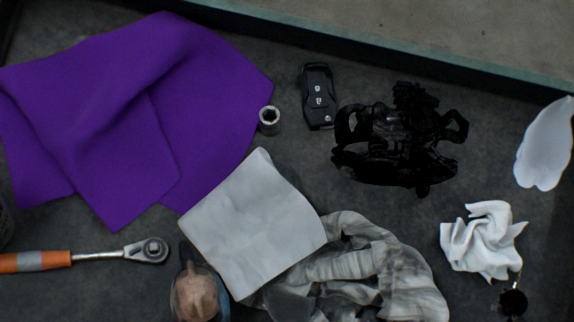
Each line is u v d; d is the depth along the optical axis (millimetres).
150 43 1465
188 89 1484
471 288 1418
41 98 1471
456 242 1414
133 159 1452
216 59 1499
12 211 1443
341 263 1383
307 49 1505
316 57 1506
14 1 1513
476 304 1412
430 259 1428
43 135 1456
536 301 1414
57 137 1449
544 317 1408
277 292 1372
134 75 1452
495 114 1485
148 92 1481
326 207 1447
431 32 2399
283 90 1493
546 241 1436
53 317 1403
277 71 1500
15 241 1431
